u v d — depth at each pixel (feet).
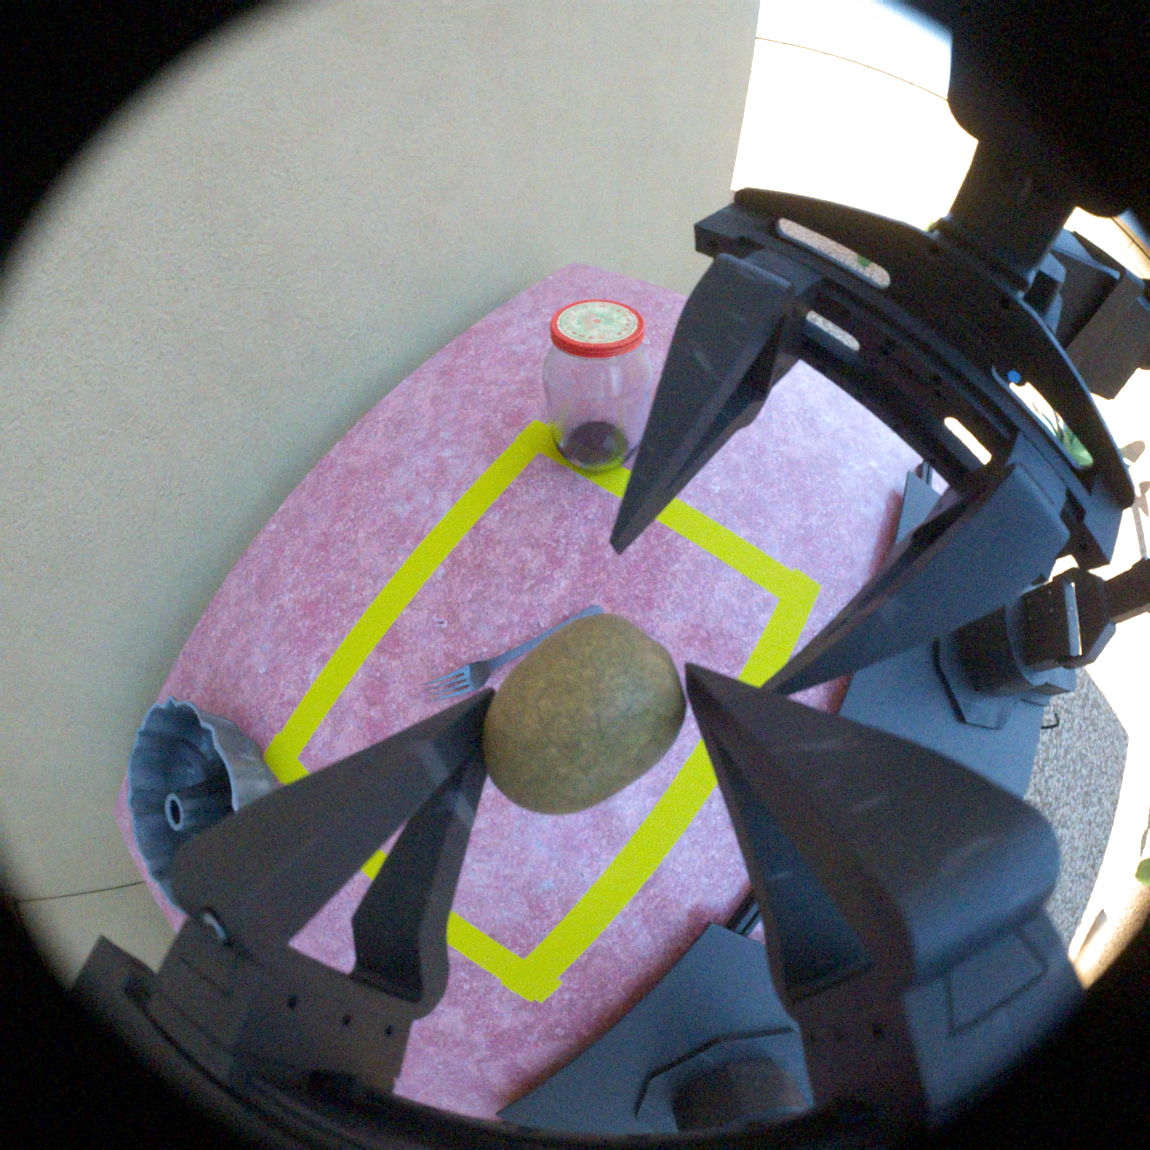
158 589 1.296
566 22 0.748
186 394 1.029
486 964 0.854
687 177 2.725
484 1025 0.749
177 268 0.667
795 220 0.237
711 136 2.400
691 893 0.936
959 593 0.168
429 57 0.655
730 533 1.359
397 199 1.235
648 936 0.887
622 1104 0.533
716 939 0.804
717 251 0.284
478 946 0.880
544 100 1.223
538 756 0.213
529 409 1.607
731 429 0.325
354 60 0.482
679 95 1.702
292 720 1.157
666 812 1.039
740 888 0.928
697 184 2.931
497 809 1.059
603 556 1.344
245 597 1.343
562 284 2.021
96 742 1.036
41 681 0.670
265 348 1.252
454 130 1.103
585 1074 0.607
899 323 0.204
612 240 2.722
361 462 1.555
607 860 0.992
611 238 2.693
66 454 0.610
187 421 1.099
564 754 0.209
